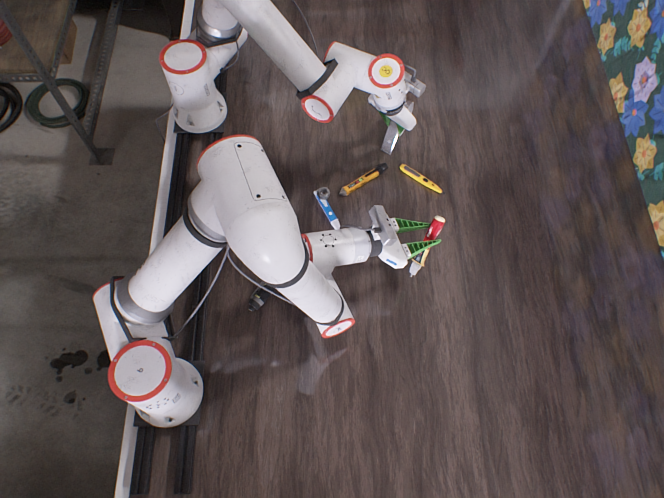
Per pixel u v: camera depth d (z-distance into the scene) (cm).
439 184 149.8
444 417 122.8
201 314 129.6
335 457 118.8
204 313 130.1
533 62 169.8
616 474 118.0
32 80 198.2
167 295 102.5
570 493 116.2
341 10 178.9
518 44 173.1
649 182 146.3
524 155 154.4
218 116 151.2
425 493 115.9
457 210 146.3
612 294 136.2
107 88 257.7
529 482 117.1
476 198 148.0
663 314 134.1
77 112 246.6
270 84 164.8
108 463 185.8
